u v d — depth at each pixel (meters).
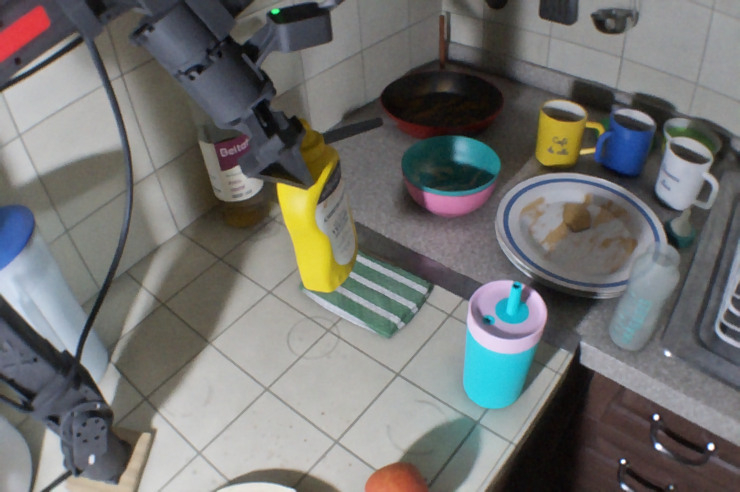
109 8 0.306
